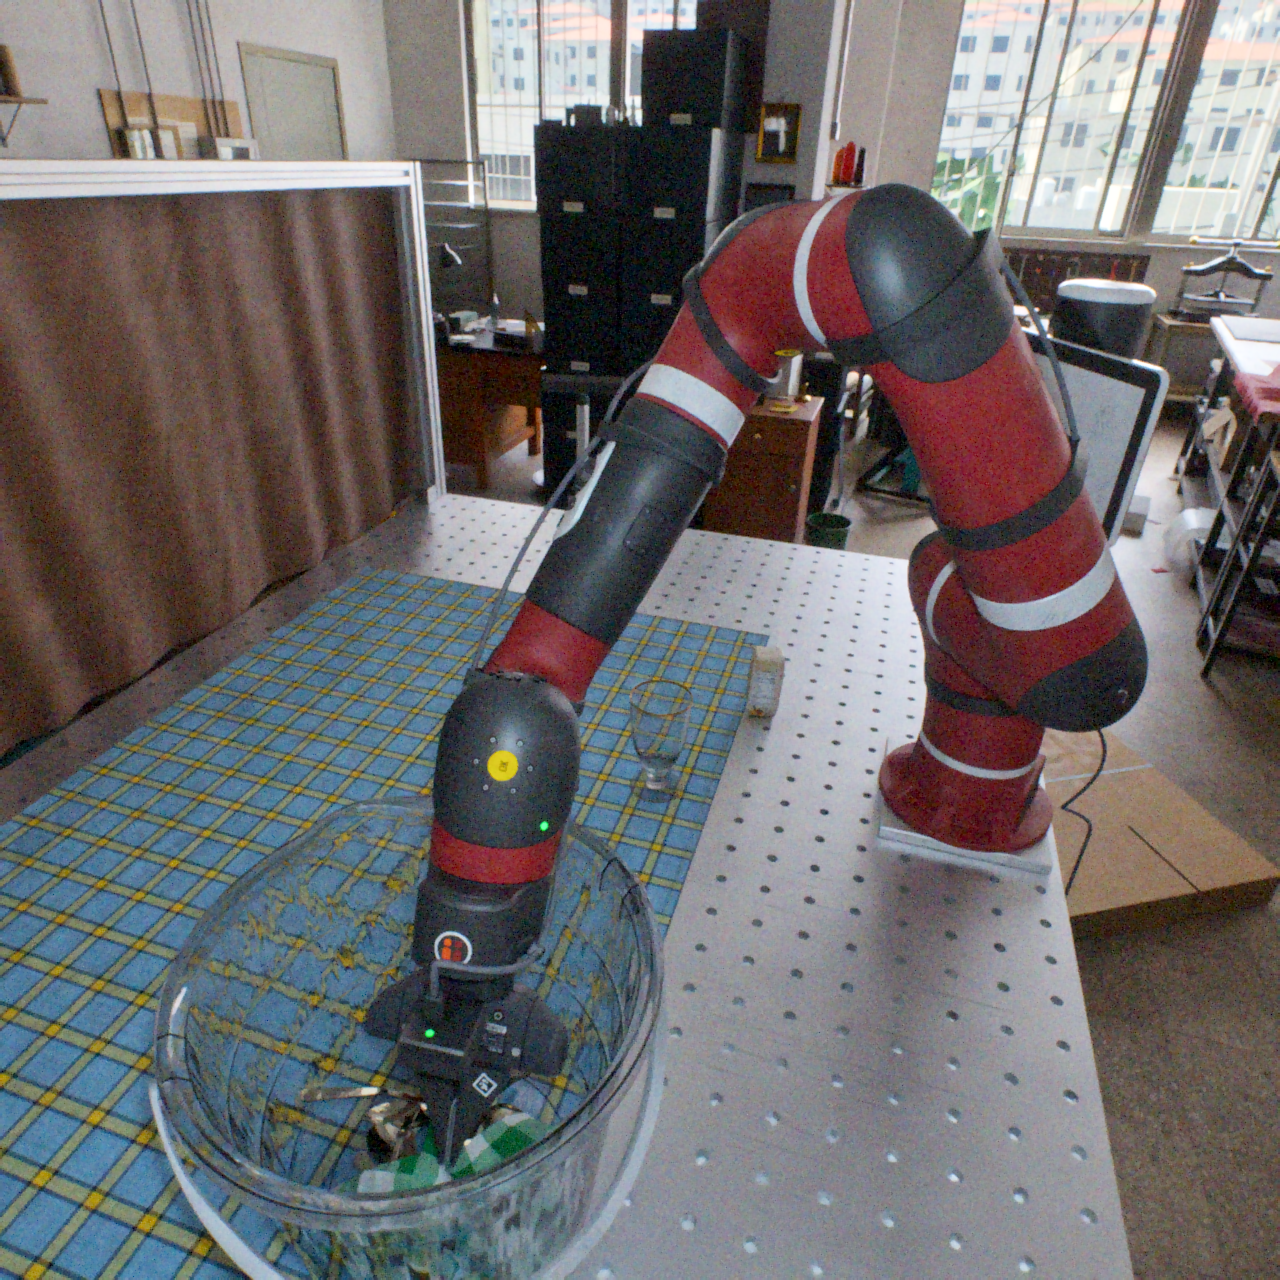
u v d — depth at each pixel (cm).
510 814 52.2
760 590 161.7
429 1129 61.5
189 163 116.2
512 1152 62.7
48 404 109.0
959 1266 63.3
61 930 87.5
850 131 625.7
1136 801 233.7
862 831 104.2
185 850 97.9
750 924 91.0
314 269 152.8
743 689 131.1
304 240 148.4
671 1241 64.2
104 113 482.4
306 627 143.9
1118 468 75.4
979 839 99.8
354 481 176.6
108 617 122.6
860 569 171.4
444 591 157.2
